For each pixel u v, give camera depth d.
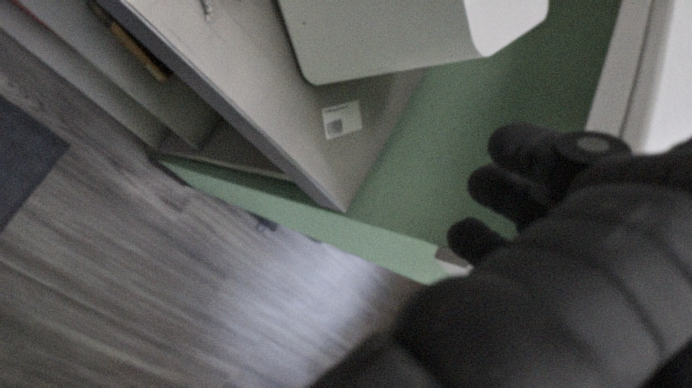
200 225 1.249
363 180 0.355
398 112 0.374
